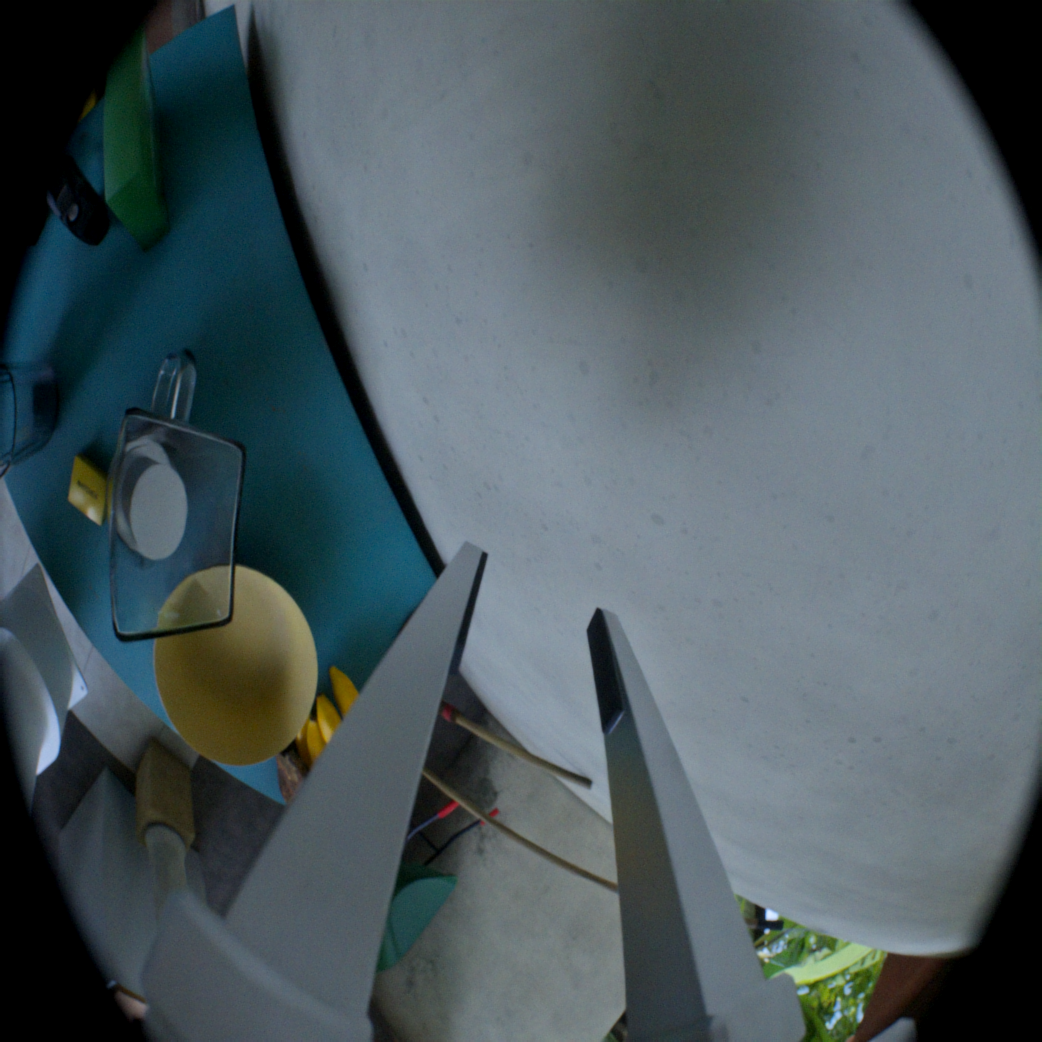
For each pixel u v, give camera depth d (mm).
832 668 108
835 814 148
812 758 146
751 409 91
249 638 264
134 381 111
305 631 279
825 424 72
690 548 146
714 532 131
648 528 161
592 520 190
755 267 66
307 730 321
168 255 106
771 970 1063
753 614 136
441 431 263
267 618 282
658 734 57
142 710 451
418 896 1400
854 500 73
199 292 149
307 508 306
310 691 288
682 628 184
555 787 1834
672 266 85
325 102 112
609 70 55
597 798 1114
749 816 268
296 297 235
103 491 92
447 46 69
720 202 63
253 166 144
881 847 108
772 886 393
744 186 55
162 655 145
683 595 168
